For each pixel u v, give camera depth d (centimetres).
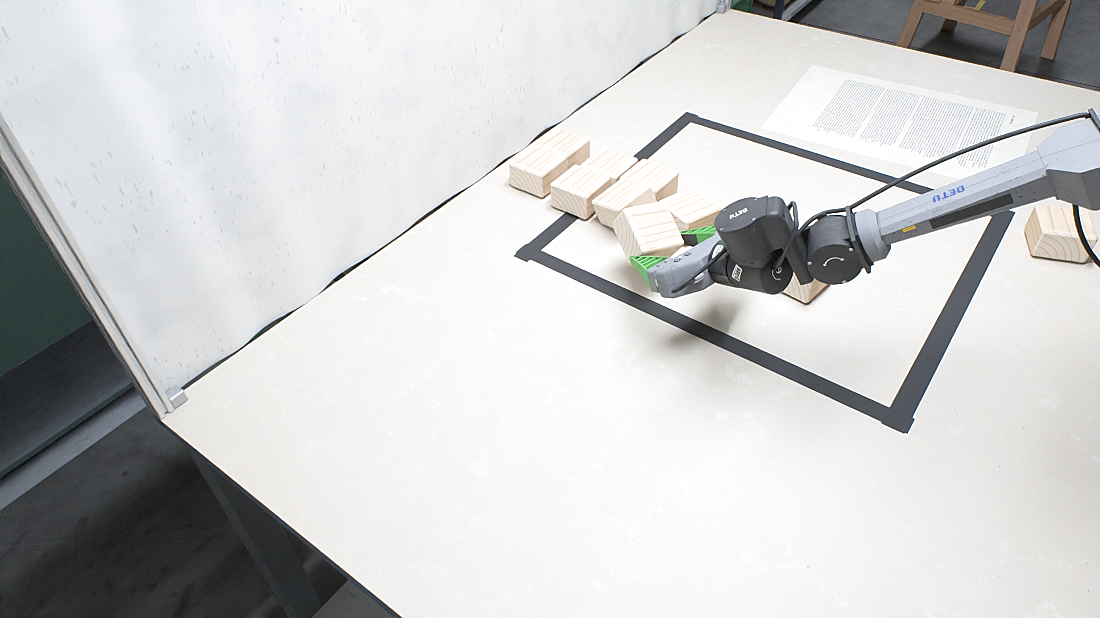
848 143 132.4
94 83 72.6
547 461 85.2
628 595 73.3
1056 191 69.0
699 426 88.0
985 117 137.3
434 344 99.5
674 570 75.0
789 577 74.0
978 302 101.7
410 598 73.8
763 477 82.6
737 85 149.9
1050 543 75.7
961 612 70.9
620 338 99.1
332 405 92.4
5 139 66.7
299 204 99.2
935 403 89.3
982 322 98.9
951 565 74.3
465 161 123.4
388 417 90.7
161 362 91.6
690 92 148.4
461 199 124.0
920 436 85.8
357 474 84.8
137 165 79.2
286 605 123.2
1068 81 306.0
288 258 100.7
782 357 95.6
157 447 185.4
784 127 137.2
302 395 93.8
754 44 163.5
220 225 91.1
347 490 83.3
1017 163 70.9
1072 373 91.9
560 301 104.8
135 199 80.7
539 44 128.2
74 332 179.6
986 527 77.2
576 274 108.9
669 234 101.1
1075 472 81.6
